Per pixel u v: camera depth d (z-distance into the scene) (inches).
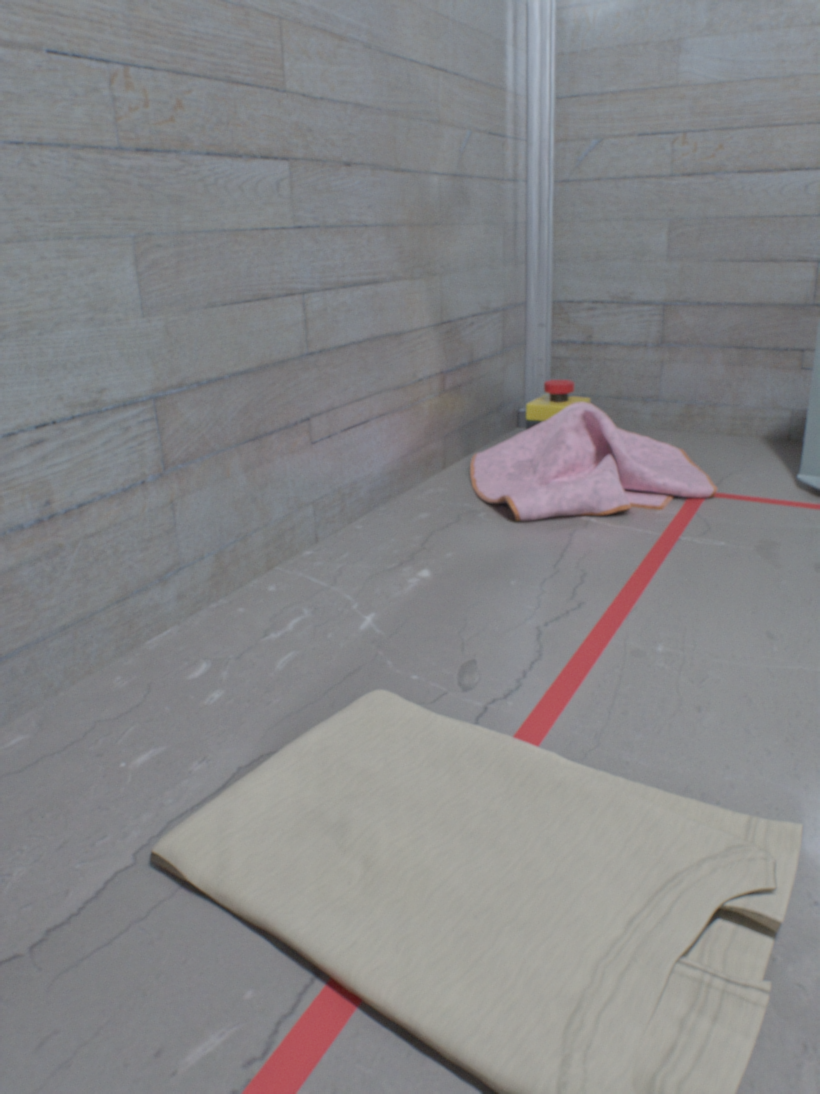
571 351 45.92
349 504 32.04
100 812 16.43
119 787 17.18
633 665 21.16
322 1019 11.82
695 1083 10.30
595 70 40.21
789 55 35.98
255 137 24.18
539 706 19.53
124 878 14.67
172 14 20.65
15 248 17.92
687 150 39.48
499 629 23.38
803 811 15.60
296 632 23.69
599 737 18.25
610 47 39.50
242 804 15.65
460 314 38.13
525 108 41.22
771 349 40.78
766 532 29.71
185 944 13.21
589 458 35.49
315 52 25.97
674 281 41.94
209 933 13.42
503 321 42.70
